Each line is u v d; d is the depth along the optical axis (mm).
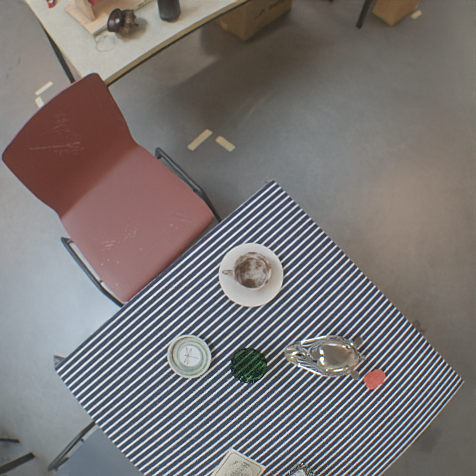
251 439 760
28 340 1405
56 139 997
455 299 1678
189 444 741
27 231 1558
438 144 1934
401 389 827
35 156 960
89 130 1079
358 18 2081
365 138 1889
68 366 760
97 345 787
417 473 1396
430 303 1660
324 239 925
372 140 1890
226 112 1852
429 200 1822
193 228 1192
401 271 1694
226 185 1733
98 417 732
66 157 1066
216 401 781
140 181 1233
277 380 810
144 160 1254
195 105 1848
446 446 1447
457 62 2164
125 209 1198
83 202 1186
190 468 721
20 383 1334
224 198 1714
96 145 1138
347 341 787
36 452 1236
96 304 1504
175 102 1843
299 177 1783
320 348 767
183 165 1742
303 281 888
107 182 1219
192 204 1212
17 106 1752
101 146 1157
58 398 1345
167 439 738
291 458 753
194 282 861
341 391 815
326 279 895
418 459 1420
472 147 1960
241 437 760
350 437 781
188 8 1123
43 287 1491
